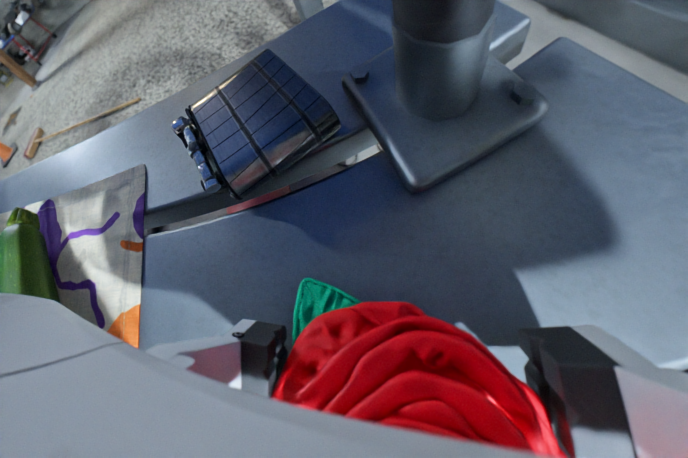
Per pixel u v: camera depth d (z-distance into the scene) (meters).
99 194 0.173
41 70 4.152
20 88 4.378
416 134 0.067
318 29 0.144
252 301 0.076
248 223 0.100
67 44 4.119
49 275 0.130
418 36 0.053
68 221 0.172
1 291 0.104
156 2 2.743
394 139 0.072
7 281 0.110
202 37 1.724
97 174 0.191
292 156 0.095
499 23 0.065
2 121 3.768
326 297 0.054
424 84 0.059
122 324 0.096
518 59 0.414
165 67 1.774
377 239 0.063
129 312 0.099
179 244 0.113
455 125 0.058
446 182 0.057
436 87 0.056
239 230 0.100
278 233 0.089
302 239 0.081
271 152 0.097
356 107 0.095
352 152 0.103
